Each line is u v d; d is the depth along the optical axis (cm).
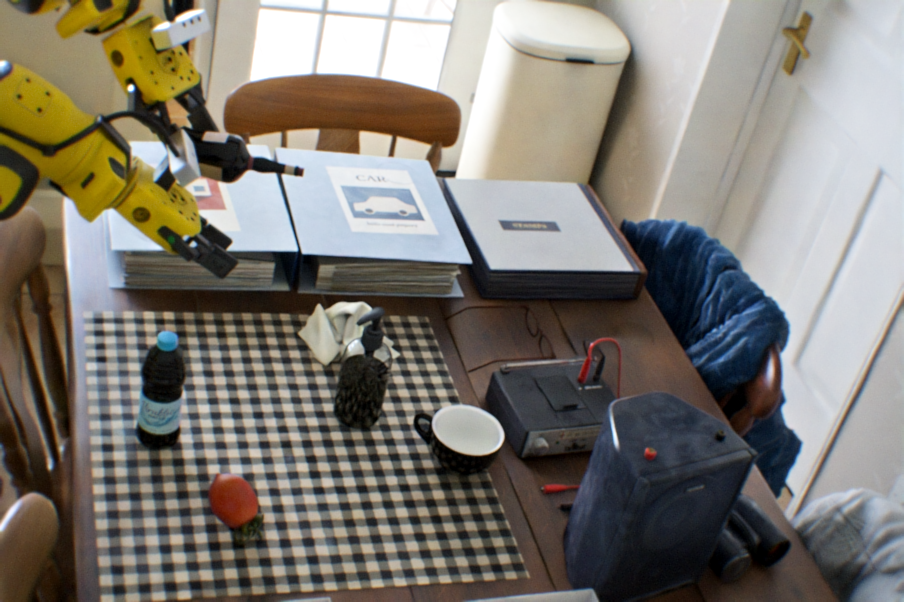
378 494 167.7
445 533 164.6
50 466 202.0
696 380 204.3
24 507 140.2
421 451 176.4
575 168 355.9
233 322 190.8
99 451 163.2
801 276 305.3
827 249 295.6
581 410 182.4
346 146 250.5
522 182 232.7
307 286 202.1
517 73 336.0
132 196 146.7
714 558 166.7
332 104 245.5
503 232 217.0
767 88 318.9
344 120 247.8
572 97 340.9
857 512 178.0
